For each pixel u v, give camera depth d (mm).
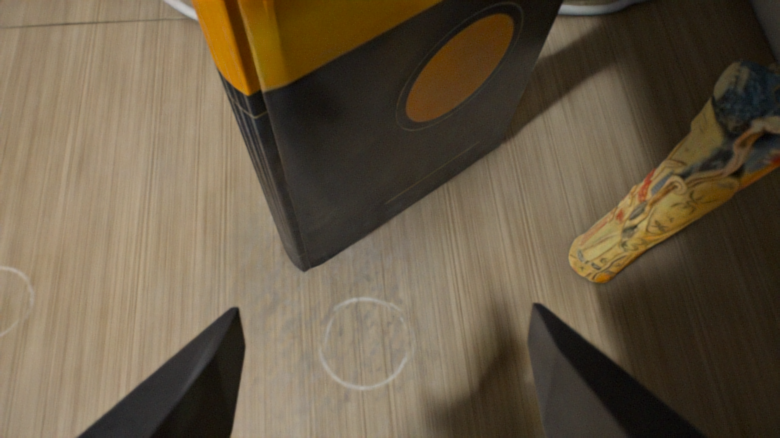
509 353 328
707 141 213
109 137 375
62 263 339
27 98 384
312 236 298
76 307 329
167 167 367
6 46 401
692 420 317
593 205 369
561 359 88
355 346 326
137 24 413
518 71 296
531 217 364
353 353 325
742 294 348
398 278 344
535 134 389
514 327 335
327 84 191
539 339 99
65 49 402
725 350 334
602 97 404
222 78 180
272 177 225
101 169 365
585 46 422
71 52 401
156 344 322
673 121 398
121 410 76
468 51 238
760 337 338
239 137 379
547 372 95
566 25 429
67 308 328
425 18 196
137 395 79
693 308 344
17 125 375
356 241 350
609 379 81
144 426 73
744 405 322
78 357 318
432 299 339
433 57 223
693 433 70
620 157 384
